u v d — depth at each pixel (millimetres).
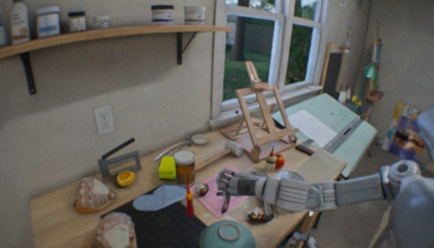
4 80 457
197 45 951
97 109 735
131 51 752
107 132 797
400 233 310
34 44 377
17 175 570
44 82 564
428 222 255
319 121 1494
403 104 2642
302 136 1290
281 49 1468
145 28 573
